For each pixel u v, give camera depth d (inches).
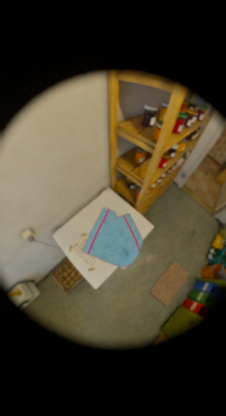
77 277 50.82
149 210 71.82
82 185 29.69
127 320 44.80
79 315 44.83
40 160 16.31
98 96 15.07
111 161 30.25
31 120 11.05
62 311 44.91
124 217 33.35
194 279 53.65
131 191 40.57
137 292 51.34
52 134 14.84
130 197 39.65
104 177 35.09
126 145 31.60
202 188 82.44
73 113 14.70
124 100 19.07
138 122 22.71
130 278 54.46
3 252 20.42
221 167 92.19
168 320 44.07
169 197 76.79
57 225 32.54
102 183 36.61
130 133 21.06
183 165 63.81
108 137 24.33
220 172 88.41
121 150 31.64
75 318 43.92
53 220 29.54
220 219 67.79
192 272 55.46
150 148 19.82
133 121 22.82
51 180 20.90
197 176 88.06
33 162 15.54
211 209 74.14
